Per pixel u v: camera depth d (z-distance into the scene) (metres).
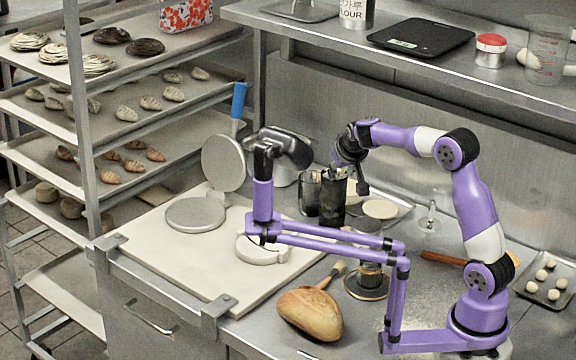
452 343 1.309
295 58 2.024
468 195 1.241
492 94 1.419
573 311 1.528
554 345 1.433
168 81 2.107
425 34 1.601
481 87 1.428
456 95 1.788
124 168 1.977
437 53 1.497
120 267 1.617
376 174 1.960
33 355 2.431
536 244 1.730
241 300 1.503
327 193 1.709
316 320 1.395
